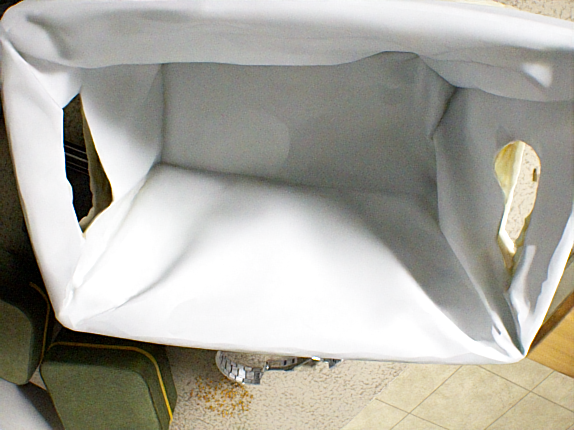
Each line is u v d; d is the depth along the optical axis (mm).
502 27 164
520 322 225
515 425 1772
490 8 181
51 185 215
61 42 185
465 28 165
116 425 421
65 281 231
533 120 204
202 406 477
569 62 172
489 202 252
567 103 187
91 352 406
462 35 167
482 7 181
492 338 233
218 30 194
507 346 233
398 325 241
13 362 394
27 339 378
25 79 186
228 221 294
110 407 409
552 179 200
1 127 352
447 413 1751
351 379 445
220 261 263
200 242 277
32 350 385
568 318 450
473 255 243
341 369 440
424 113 303
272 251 270
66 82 206
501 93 210
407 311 244
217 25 186
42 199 213
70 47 188
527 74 179
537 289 216
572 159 189
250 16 169
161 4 168
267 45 213
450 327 237
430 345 238
